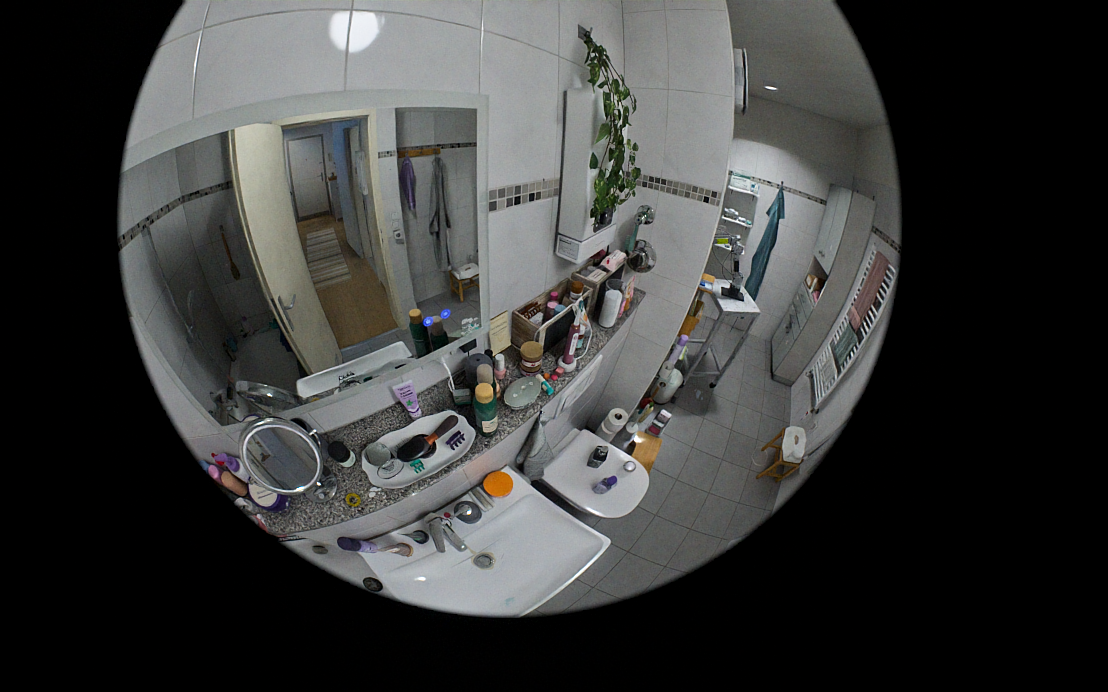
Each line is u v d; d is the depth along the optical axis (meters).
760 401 1.114
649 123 0.827
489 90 0.472
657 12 0.645
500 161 0.543
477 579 0.204
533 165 0.618
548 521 0.413
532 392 0.534
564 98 0.627
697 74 0.634
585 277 0.860
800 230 1.415
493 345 0.677
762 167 1.672
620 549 0.469
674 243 0.854
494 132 0.511
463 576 0.210
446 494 0.416
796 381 1.007
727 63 0.536
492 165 0.532
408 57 0.344
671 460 0.985
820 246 1.124
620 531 0.595
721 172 0.668
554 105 0.613
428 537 0.306
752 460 0.666
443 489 0.396
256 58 0.180
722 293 1.433
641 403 1.466
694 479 0.774
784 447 0.468
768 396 1.114
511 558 0.294
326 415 0.367
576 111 0.604
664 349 0.938
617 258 0.929
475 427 0.466
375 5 0.271
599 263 1.004
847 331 0.514
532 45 0.509
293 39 0.210
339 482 0.256
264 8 0.152
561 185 0.705
